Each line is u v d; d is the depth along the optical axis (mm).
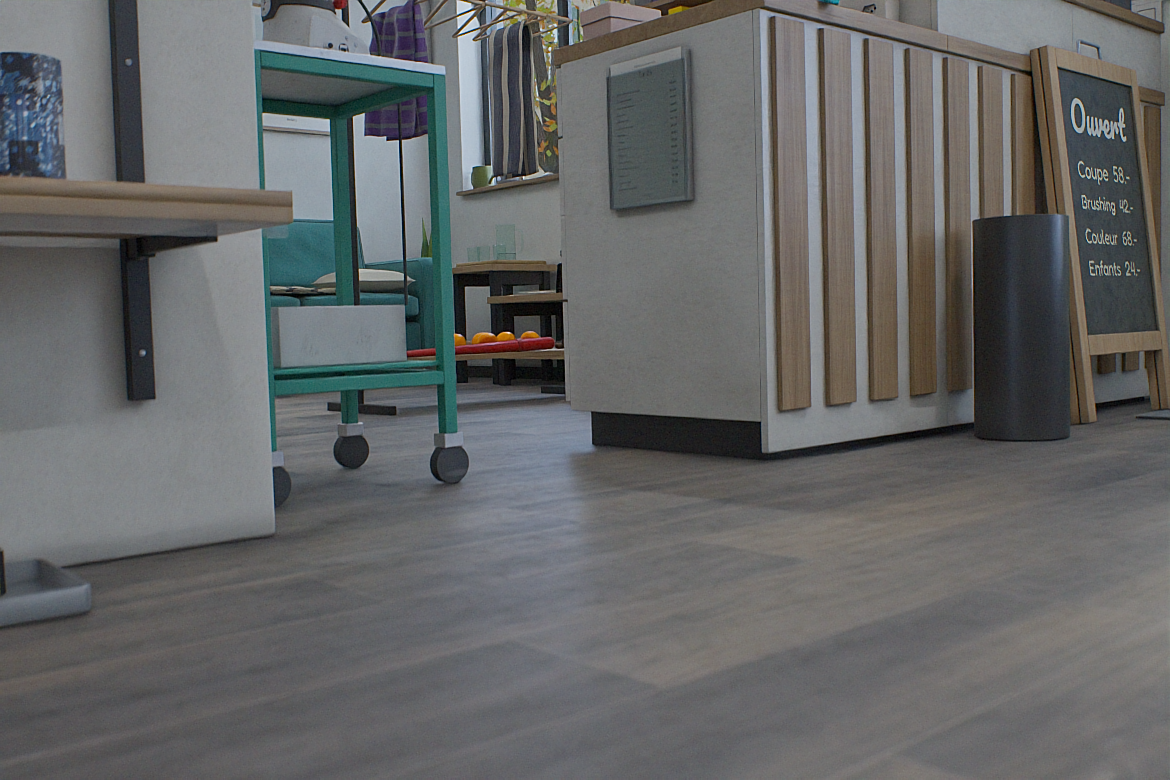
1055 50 2805
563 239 2641
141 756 775
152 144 1466
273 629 1097
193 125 1500
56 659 1013
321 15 2008
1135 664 911
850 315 2361
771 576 1262
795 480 1984
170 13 1475
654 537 1506
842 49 2319
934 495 1779
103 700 896
